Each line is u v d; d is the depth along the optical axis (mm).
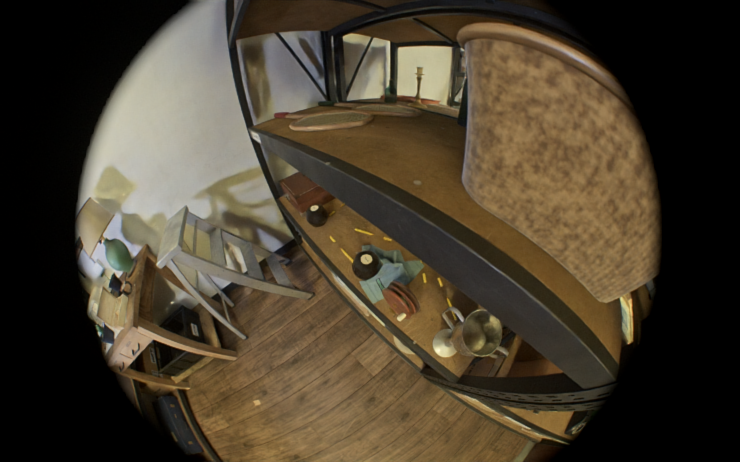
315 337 1002
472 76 81
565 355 57
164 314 627
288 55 557
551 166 69
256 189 979
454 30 378
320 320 1088
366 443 481
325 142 284
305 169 288
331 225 857
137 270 302
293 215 920
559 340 64
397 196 161
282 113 597
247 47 369
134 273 285
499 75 58
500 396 187
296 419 572
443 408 619
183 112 359
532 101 53
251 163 855
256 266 853
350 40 681
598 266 53
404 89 1296
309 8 225
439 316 539
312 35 528
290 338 982
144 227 407
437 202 156
